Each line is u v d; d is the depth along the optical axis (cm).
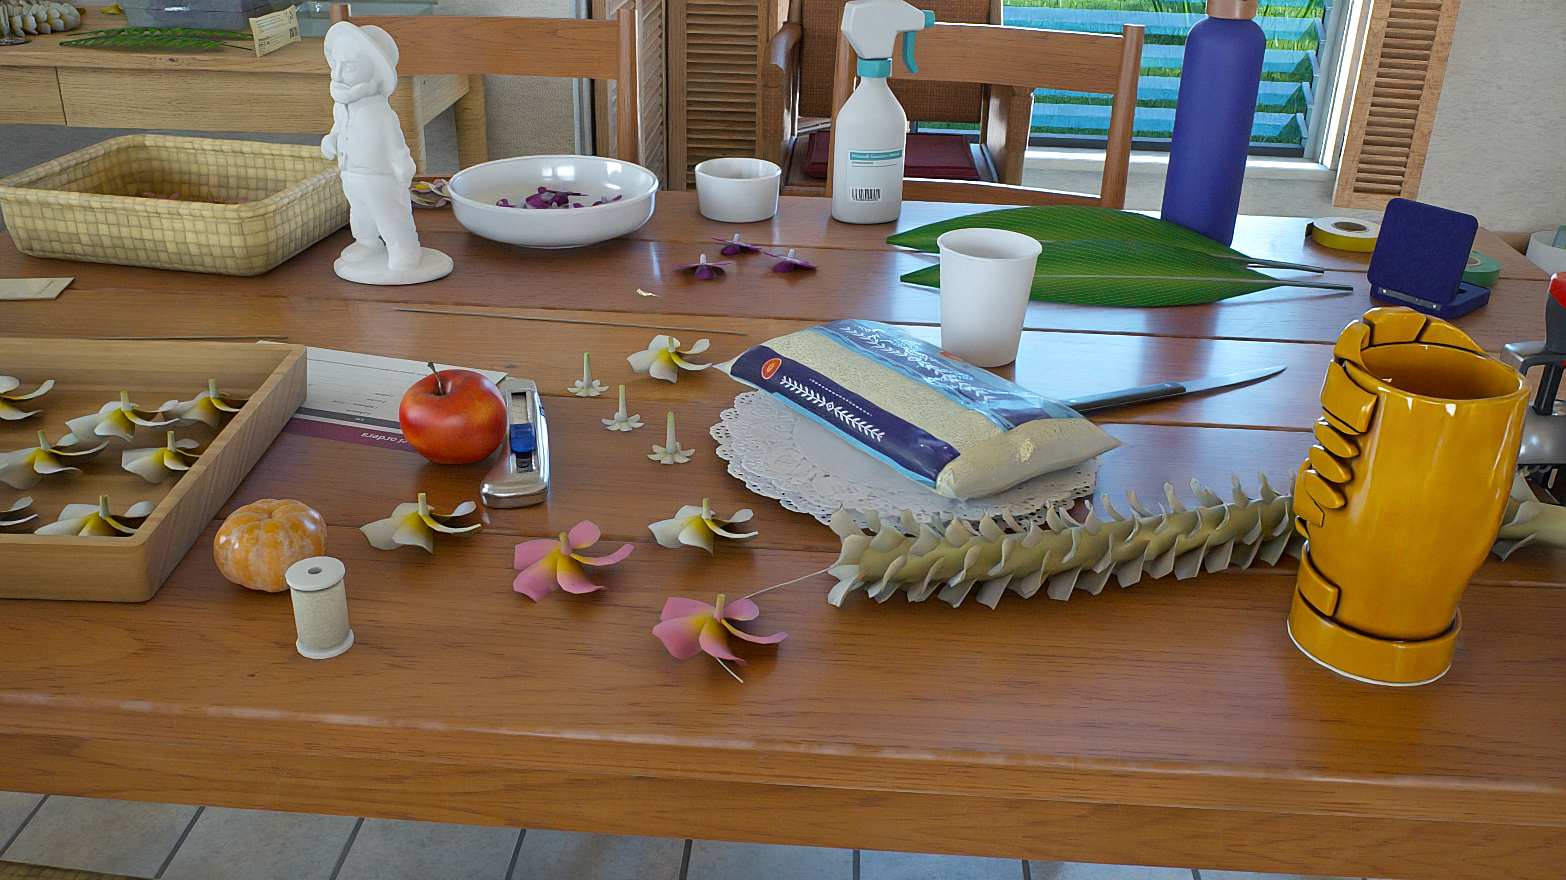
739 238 129.6
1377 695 67.6
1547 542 79.6
